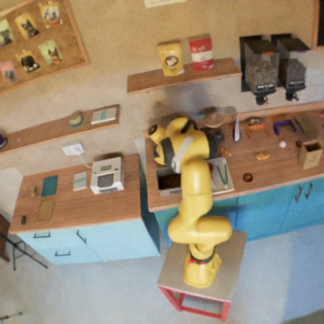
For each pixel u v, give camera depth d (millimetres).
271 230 1954
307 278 1806
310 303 1661
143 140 1901
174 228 1035
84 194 1841
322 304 1621
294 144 1590
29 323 1947
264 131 1713
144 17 1257
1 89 1456
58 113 1670
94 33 1298
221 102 1707
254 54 1193
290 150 1567
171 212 1598
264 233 1978
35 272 2305
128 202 1729
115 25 1277
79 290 2132
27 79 1438
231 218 1718
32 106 1602
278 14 1242
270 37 1357
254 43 1255
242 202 1585
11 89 1463
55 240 1887
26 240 1886
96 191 1799
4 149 1624
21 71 1390
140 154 2006
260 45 1233
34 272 2307
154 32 1328
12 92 1500
